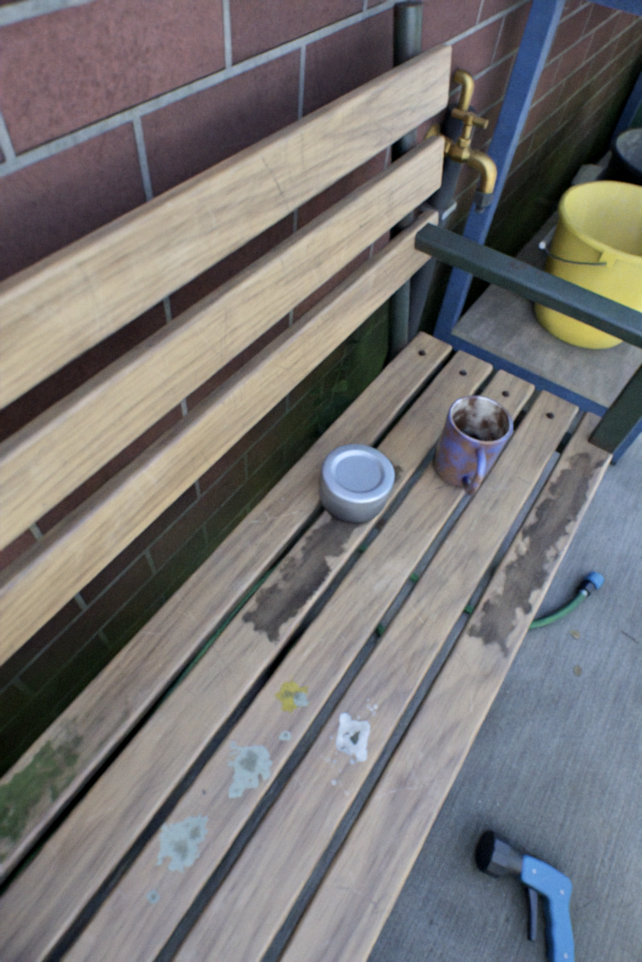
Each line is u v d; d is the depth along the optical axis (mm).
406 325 886
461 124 897
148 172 482
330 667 609
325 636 628
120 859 501
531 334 1395
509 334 1388
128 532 513
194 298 618
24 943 460
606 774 985
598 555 1240
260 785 539
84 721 557
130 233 395
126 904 480
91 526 472
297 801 535
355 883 502
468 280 1287
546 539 727
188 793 530
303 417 1066
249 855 507
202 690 584
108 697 572
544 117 1396
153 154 477
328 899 494
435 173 735
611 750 1009
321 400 1075
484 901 866
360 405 831
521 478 781
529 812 941
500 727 1014
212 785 536
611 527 1285
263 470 1033
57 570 460
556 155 1708
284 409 973
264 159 473
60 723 554
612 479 1366
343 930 483
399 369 882
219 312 500
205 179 437
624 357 1377
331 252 608
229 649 610
